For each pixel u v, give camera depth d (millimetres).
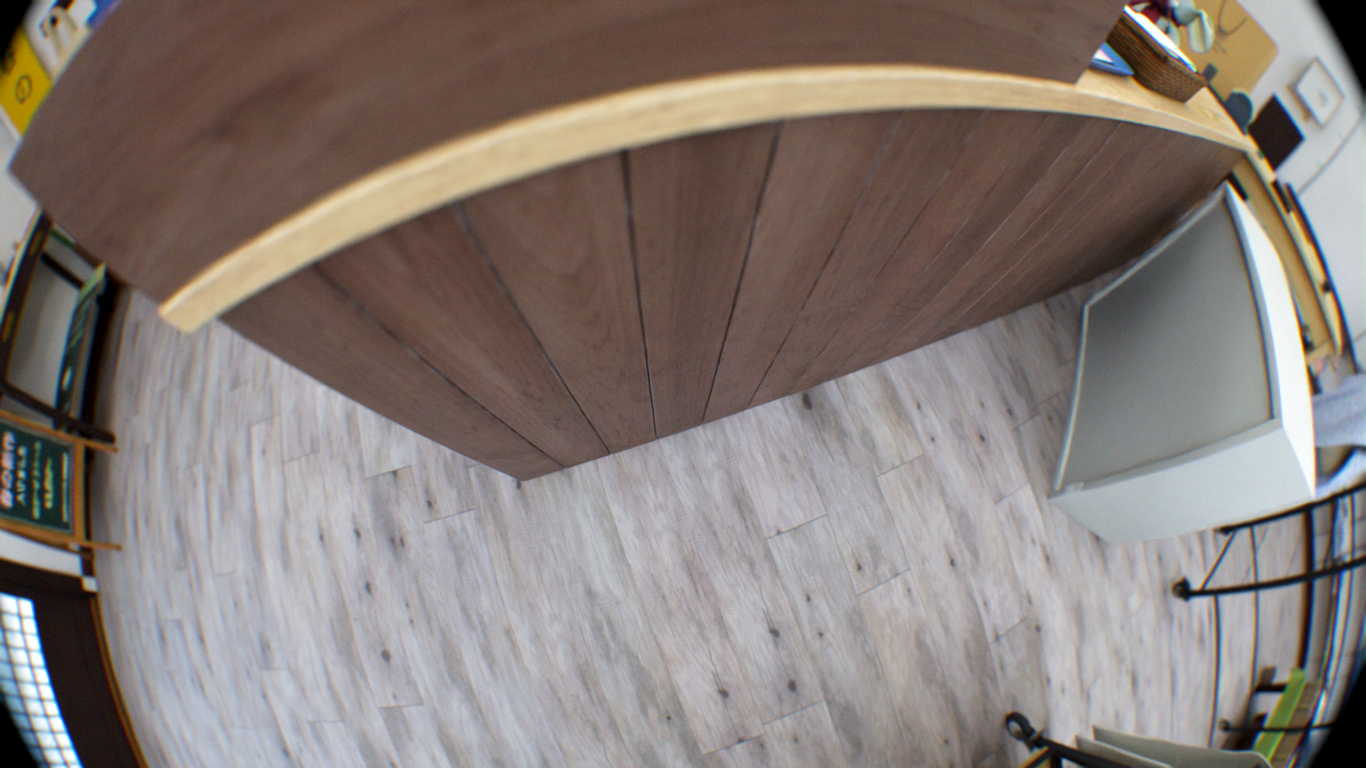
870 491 1013
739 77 201
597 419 697
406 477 1007
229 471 981
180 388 1066
